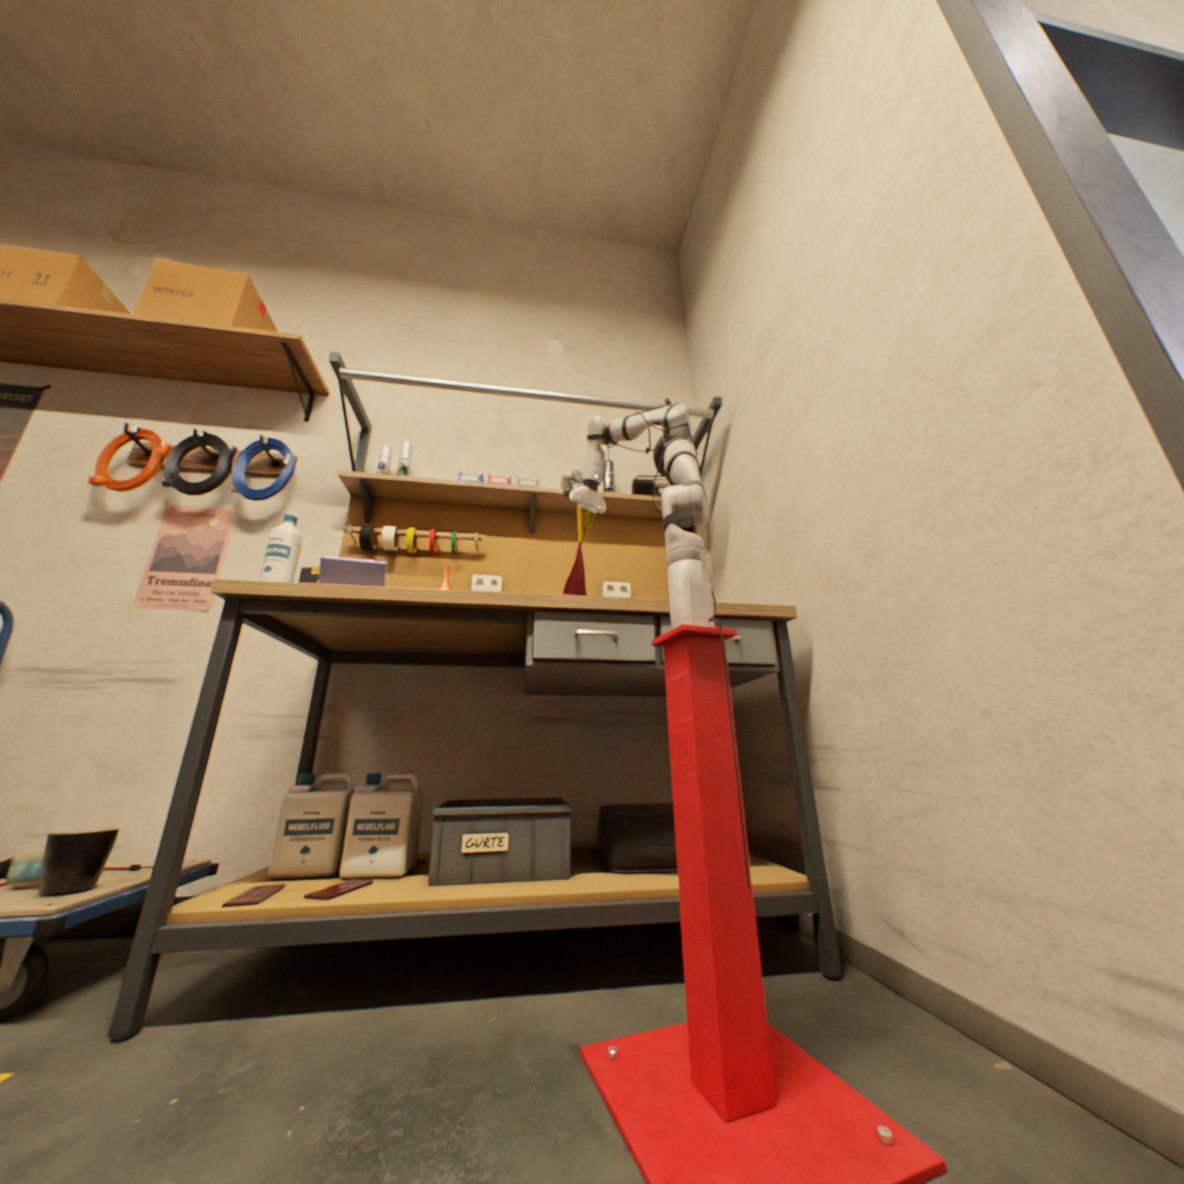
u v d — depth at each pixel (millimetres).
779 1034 864
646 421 1376
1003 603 845
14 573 1714
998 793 841
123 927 1429
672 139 2369
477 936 1396
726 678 826
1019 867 802
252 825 1572
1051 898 752
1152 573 645
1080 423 737
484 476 2156
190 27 1998
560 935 1399
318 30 2009
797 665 1473
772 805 1587
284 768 1642
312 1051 845
